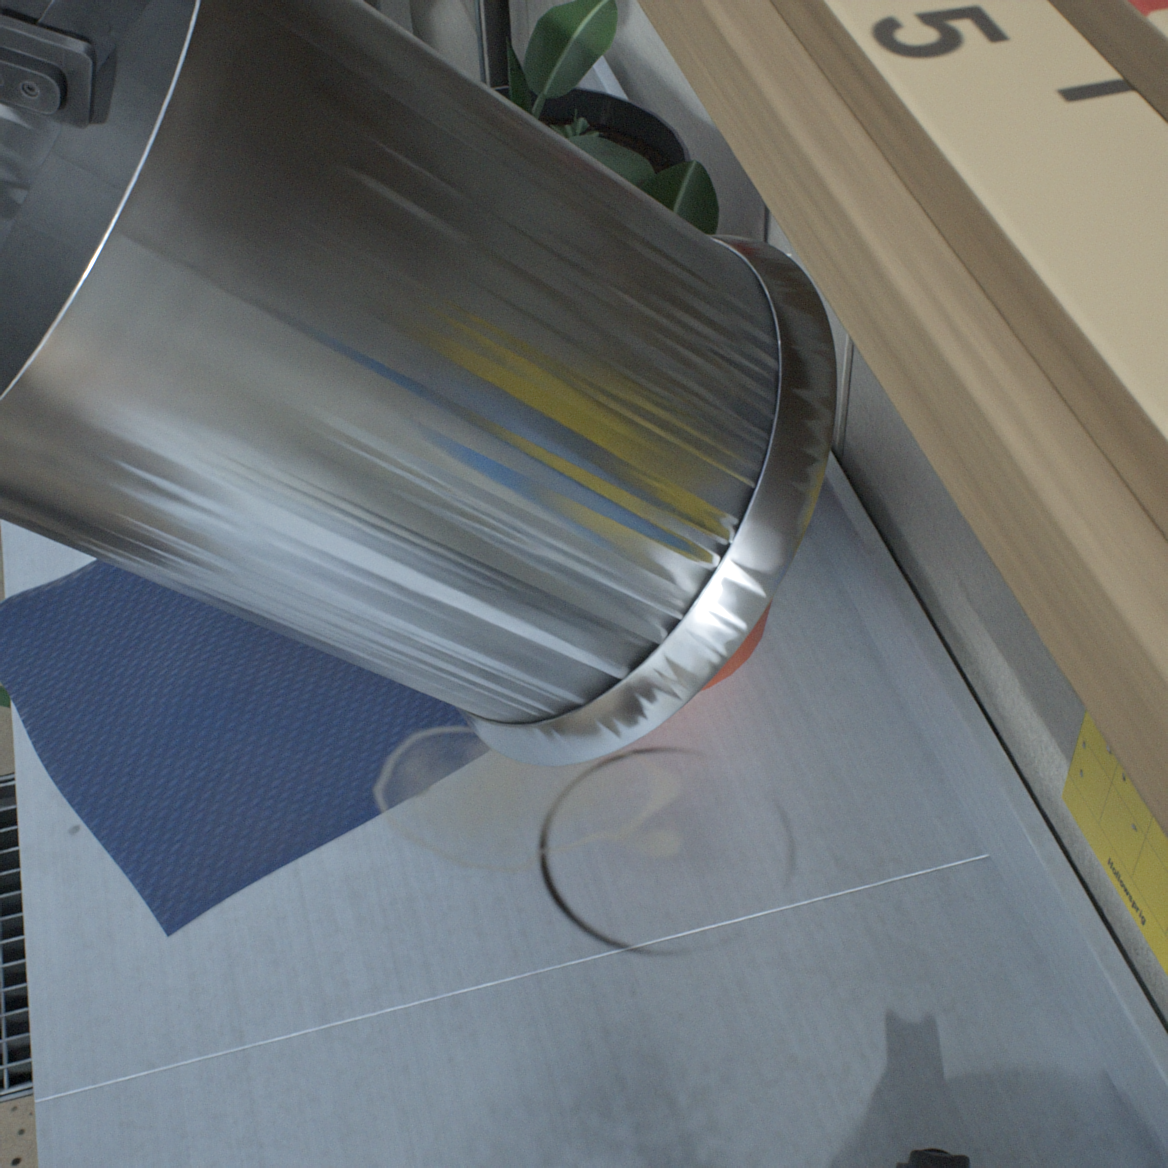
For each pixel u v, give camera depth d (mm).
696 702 917
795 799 870
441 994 799
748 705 914
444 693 597
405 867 849
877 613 925
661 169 1016
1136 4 242
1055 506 190
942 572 886
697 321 554
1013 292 206
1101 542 185
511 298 503
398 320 482
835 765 884
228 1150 749
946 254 222
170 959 817
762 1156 739
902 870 838
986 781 824
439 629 548
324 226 466
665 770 886
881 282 224
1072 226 204
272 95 458
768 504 562
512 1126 752
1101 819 639
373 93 484
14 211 606
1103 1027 752
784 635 948
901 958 804
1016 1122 746
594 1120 753
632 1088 763
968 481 211
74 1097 769
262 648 951
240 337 461
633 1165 738
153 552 513
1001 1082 759
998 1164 733
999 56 232
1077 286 196
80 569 1000
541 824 864
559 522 529
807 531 1004
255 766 895
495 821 867
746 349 568
